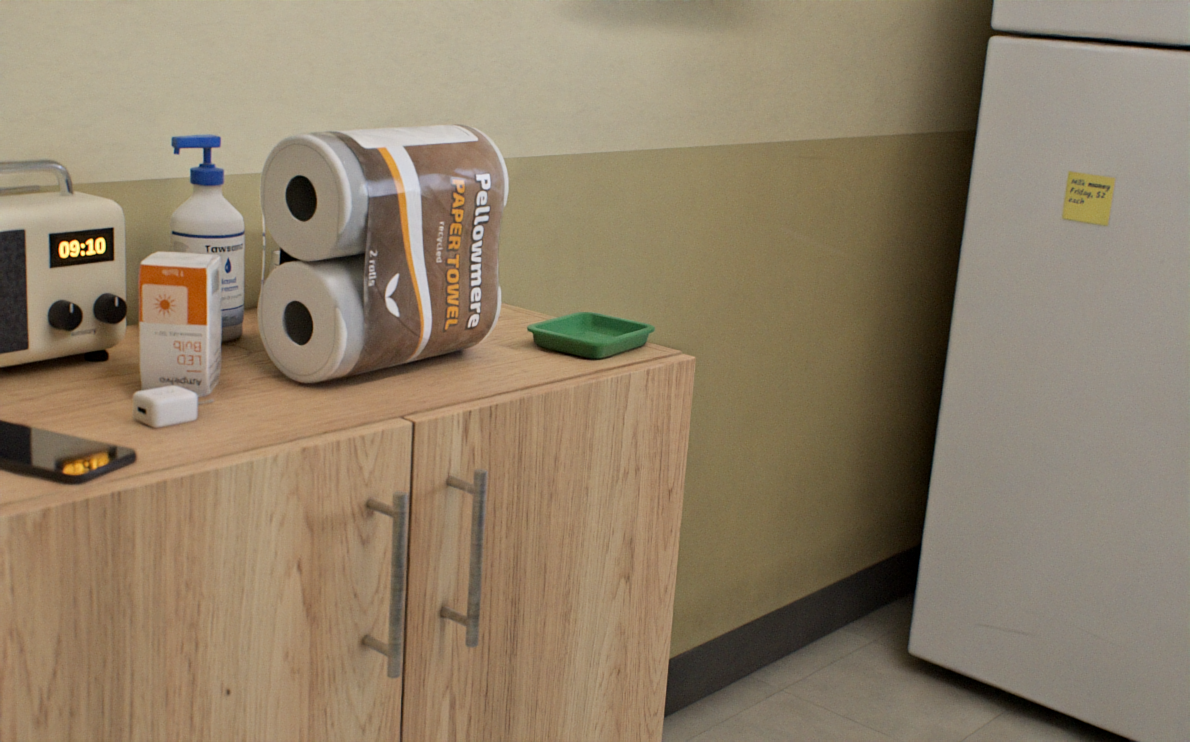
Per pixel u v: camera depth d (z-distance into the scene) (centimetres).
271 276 136.3
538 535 144.9
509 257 195.4
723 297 233.9
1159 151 224.2
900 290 275.9
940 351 293.3
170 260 129.5
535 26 189.7
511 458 139.5
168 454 115.6
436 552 134.6
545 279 201.7
